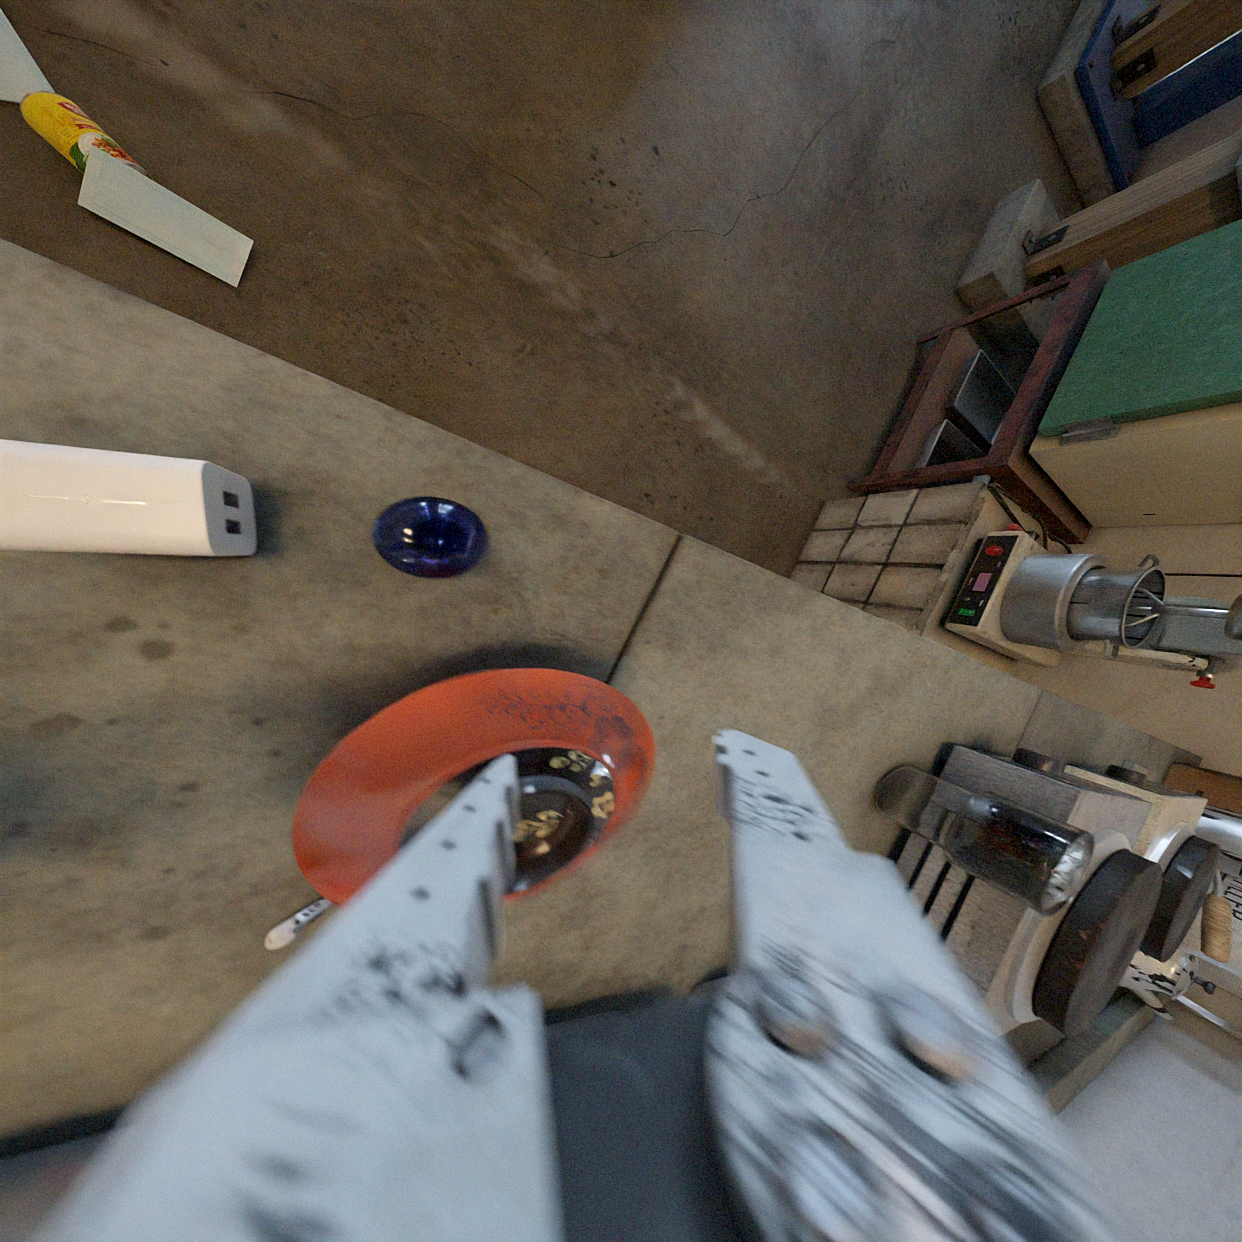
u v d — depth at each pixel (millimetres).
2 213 609
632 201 996
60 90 611
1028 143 1598
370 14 739
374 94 761
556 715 135
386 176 790
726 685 270
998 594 973
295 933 181
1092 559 923
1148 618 877
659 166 1008
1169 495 1105
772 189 1154
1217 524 1208
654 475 1161
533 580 200
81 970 153
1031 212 1496
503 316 922
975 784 378
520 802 128
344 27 728
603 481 1098
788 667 293
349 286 797
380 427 162
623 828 166
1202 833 659
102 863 150
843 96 1197
